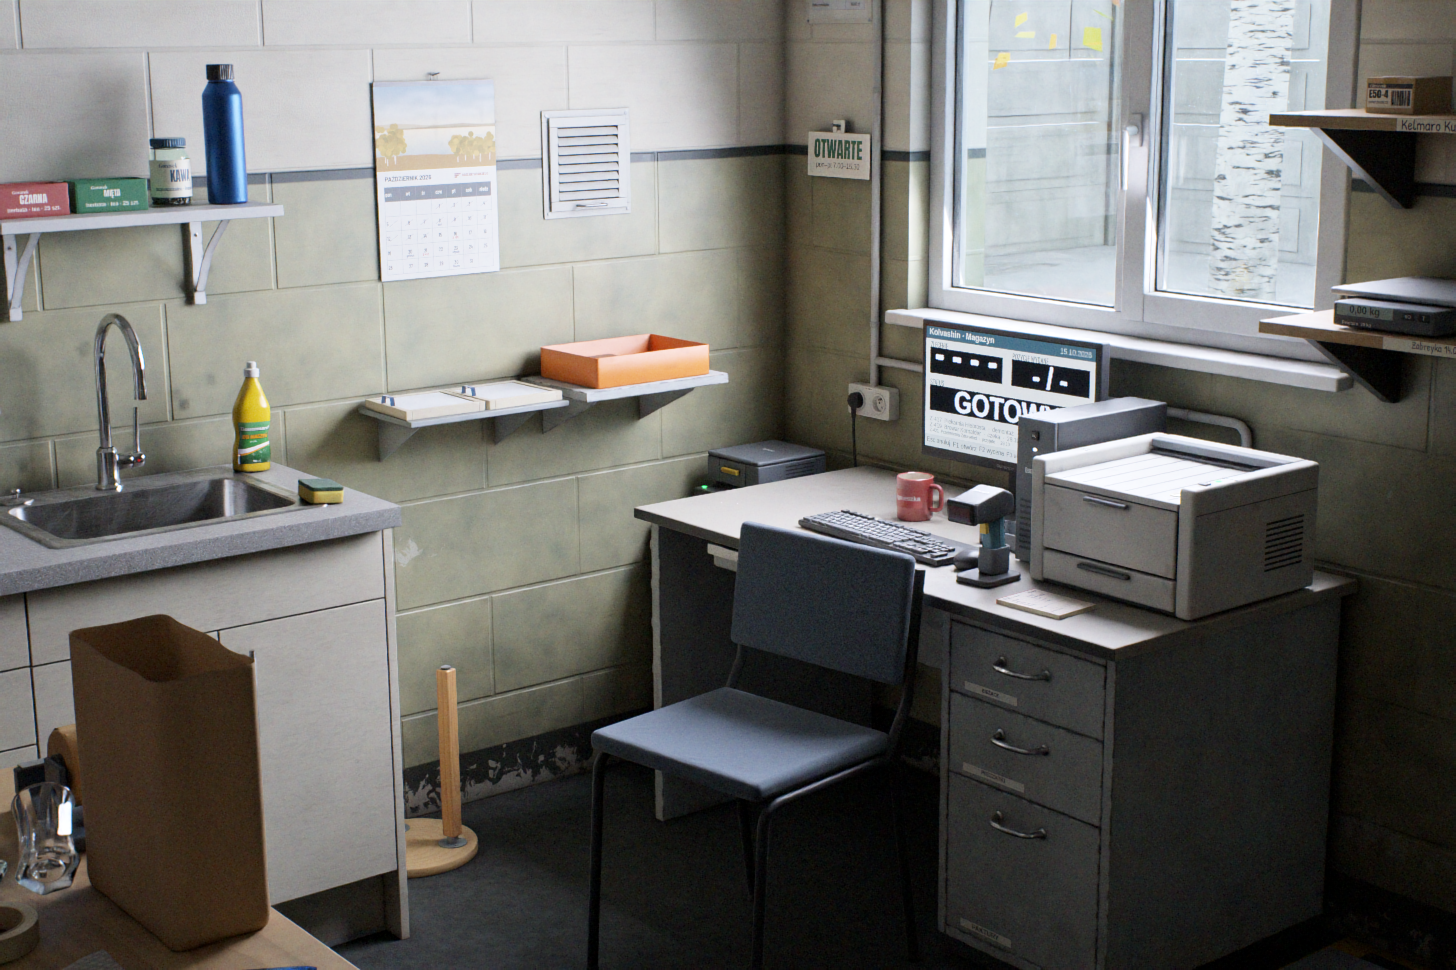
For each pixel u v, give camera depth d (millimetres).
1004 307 4709
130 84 4070
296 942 2055
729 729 3901
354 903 4140
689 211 4982
